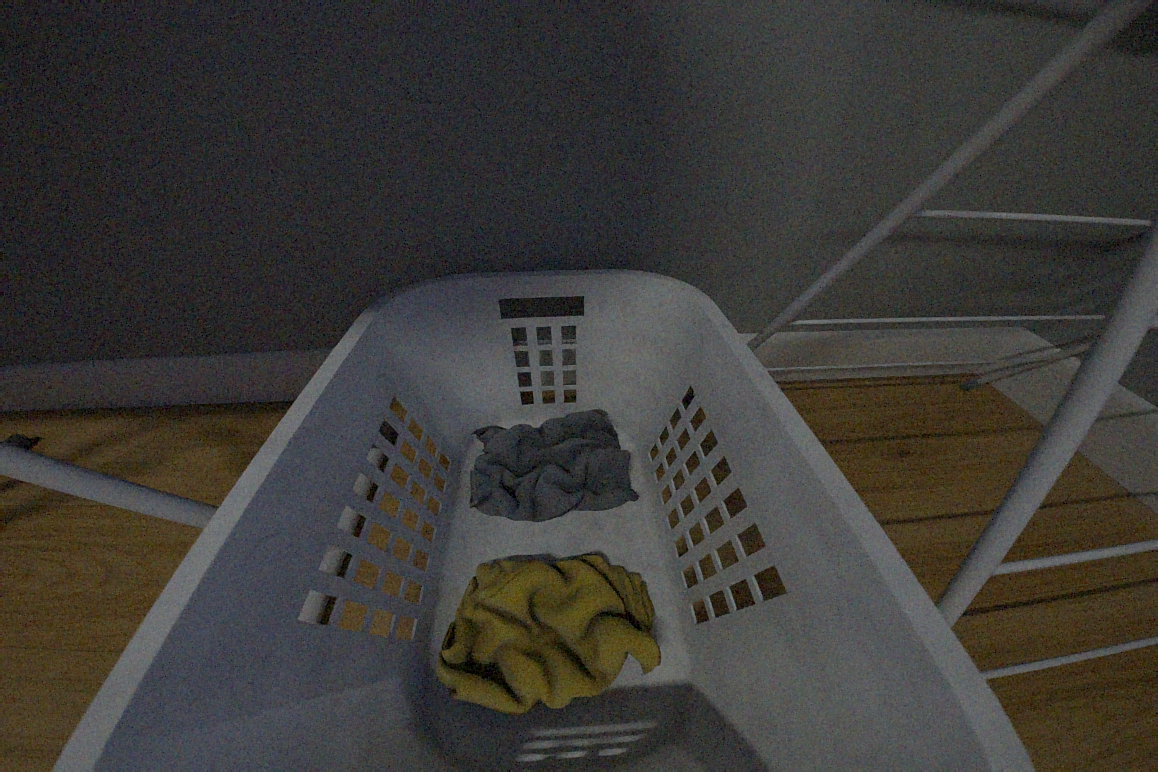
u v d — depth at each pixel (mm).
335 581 249
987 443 539
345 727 223
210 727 152
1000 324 595
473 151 364
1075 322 528
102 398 593
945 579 388
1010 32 297
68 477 256
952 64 318
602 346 497
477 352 489
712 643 301
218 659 164
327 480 260
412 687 305
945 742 128
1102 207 433
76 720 287
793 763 185
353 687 243
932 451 530
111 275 436
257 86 307
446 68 310
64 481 254
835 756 167
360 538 284
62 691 303
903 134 366
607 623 314
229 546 182
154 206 378
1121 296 115
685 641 346
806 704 197
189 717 145
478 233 432
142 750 126
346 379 301
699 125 356
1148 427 443
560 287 437
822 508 204
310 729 200
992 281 523
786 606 224
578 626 320
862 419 583
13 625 343
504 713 287
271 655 191
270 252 432
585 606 328
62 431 568
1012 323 594
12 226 375
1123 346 116
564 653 314
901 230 454
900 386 646
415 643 326
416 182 384
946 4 283
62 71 279
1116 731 274
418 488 490
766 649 237
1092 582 374
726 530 297
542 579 343
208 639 162
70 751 113
